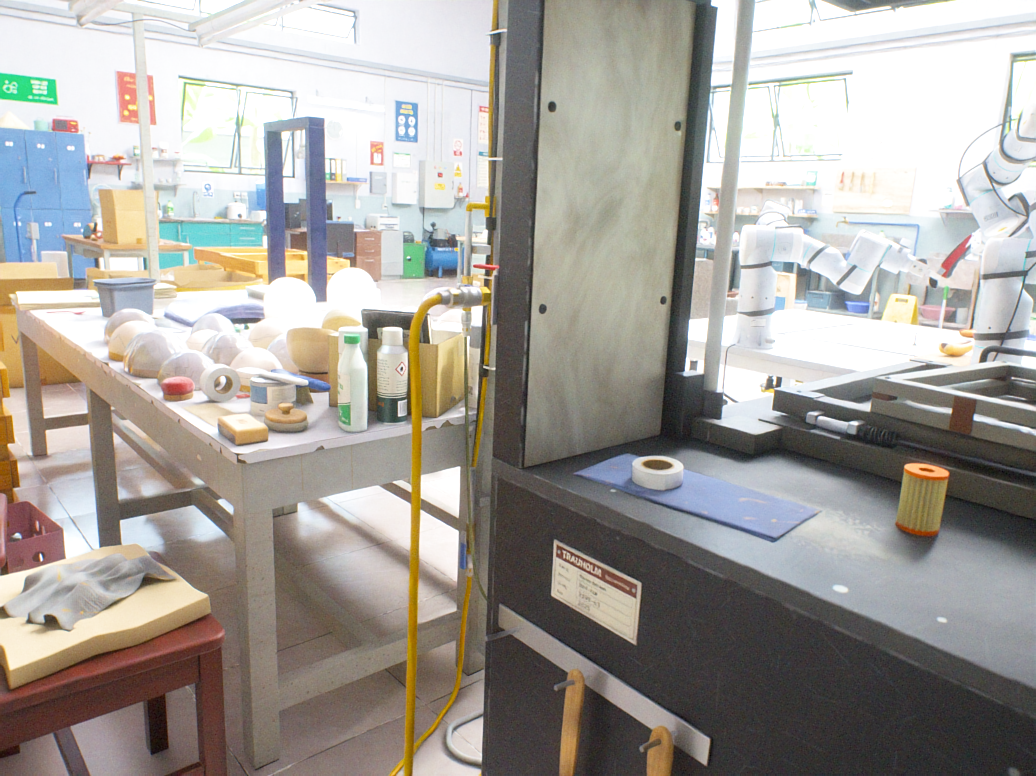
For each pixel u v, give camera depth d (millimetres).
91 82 9265
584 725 882
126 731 1726
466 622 1951
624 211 944
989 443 871
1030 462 842
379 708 1839
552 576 893
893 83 8504
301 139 3670
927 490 762
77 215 9046
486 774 1050
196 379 1906
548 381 917
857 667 619
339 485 1617
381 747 1708
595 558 836
